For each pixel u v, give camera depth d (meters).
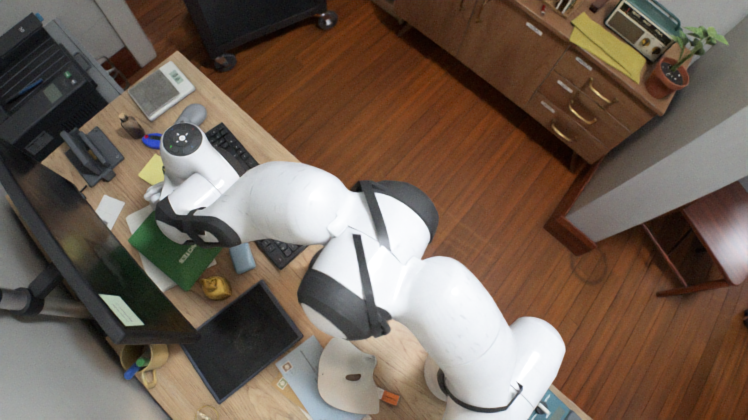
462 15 1.681
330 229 0.461
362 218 0.469
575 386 1.627
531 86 1.705
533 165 1.982
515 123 2.059
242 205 0.513
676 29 1.263
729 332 1.777
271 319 0.900
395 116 1.998
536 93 1.714
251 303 0.908
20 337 0.610
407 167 1.906
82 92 1.071
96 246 0.647
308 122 1.938
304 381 0.863
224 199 0.538
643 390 1.644
